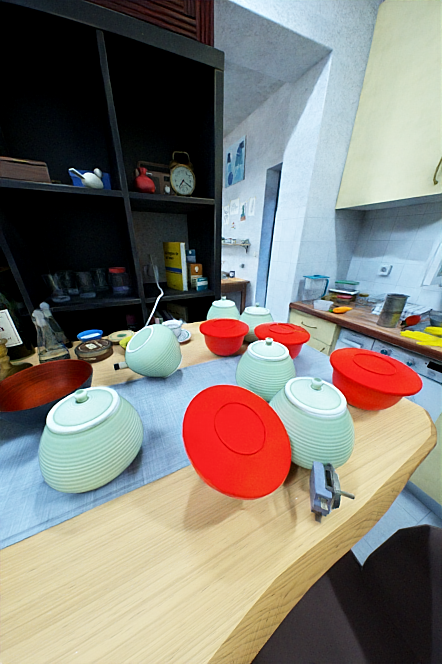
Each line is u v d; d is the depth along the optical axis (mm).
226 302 718
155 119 912
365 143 1279
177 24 593
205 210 902
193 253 1060
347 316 1376
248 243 3074
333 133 1291
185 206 861
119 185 729
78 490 250
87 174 667
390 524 1114
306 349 635
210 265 959
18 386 392
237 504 265
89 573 213
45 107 775
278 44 1077
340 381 399
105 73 573
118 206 875
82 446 242
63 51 603
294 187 1468
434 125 1018
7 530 242
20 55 614
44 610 192
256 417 276
